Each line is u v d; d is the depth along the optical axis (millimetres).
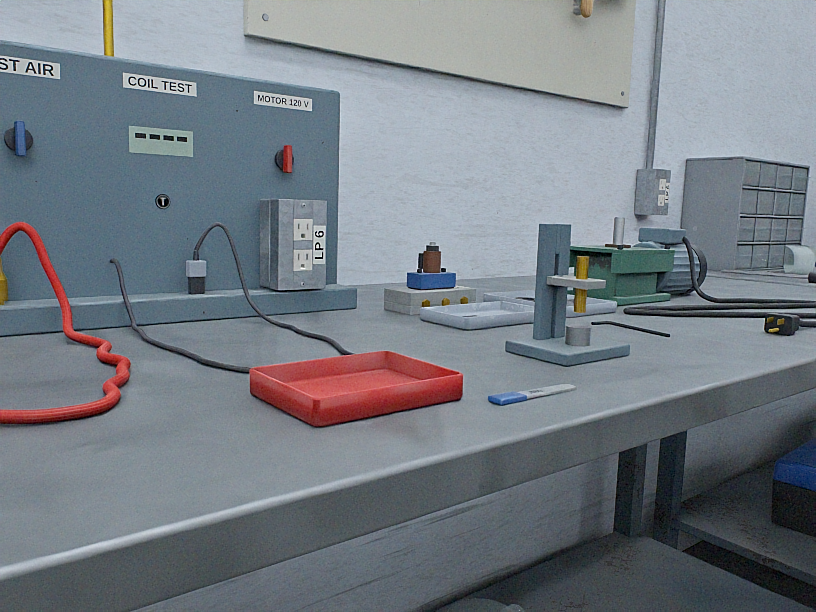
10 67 710
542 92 1502
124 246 802
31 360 598
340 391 518
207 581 315
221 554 318
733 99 2009
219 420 450
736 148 2054
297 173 929
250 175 888
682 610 1439
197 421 447
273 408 480
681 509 1934
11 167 722
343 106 1202
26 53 717
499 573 1619
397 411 478
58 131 745
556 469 466
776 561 1662
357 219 1249
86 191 769
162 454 387
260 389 496
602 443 496
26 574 267
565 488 1737
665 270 1136
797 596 1921
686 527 1843
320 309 920
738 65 2003
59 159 749
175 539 303
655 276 1150
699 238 1872
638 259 1084
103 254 789
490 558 1592
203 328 774
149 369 579
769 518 1893
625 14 1627
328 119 948
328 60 1172
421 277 936
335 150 961
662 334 816
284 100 904
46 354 623
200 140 842
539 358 662
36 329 710
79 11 930
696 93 1884
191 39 1026
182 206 838
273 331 769
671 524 1878
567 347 668
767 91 2128
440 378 499
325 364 551
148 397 497
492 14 1368
